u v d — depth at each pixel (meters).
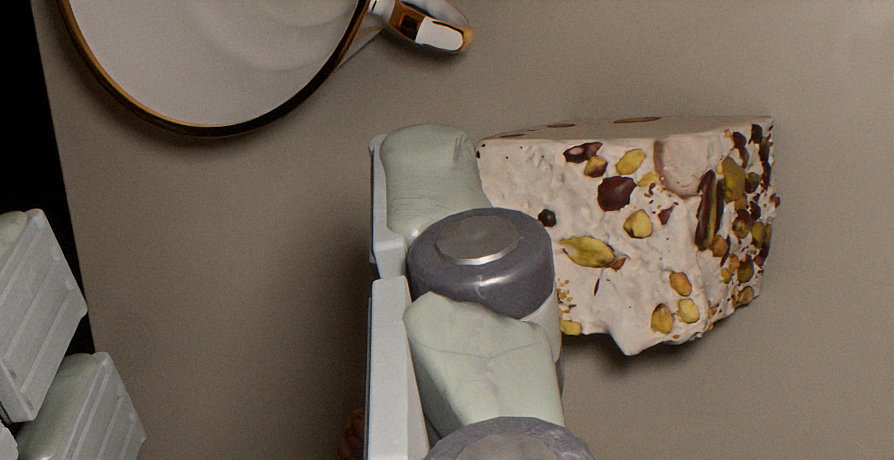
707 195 0.173
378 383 0.088
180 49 0.260
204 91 0.249
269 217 0.307
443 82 0.250
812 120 0.191
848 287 0.198
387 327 0.093
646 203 0.177
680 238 0.174
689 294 0.176
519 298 0.093
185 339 0.351
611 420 0.252
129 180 0.341
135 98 0.251
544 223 0.194
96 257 0.366
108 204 0.352
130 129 0.332
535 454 0.073
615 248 0.184
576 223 0.190
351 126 0.275
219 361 0.344
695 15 0.200
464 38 0.198
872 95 0.180
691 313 0.177
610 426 0.253
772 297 0.212
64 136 0.354
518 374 0.087
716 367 0.227
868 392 0.203
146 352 0.367
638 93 0.217
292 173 0.295
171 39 0.261
